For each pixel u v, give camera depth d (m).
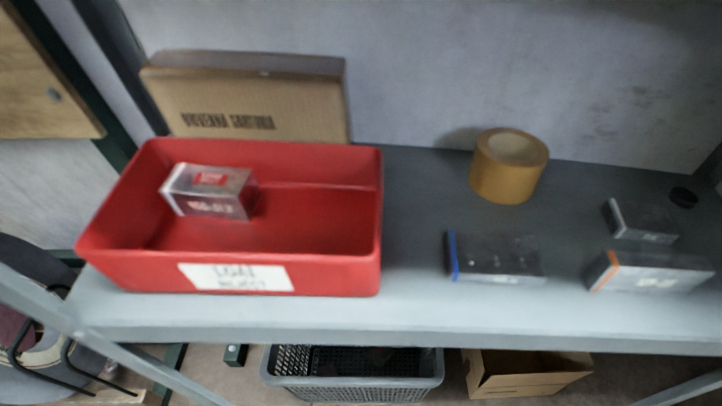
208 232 0.322
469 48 0.334
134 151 0.411
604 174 0.440
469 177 0.396
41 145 0.408
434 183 0.394
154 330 0.287
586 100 0.382
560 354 0.734
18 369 0.480
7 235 0.477
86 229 0.246
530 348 0.337
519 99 0.382
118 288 0.288
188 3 0.292
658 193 0.432
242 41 0.323
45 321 0.261
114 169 0.414
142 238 0.304
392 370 0.774
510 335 0.310
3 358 0.479
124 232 0.282
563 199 0.404
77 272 0.653
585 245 0.367
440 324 0.299
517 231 0.367
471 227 0.363
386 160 0.408
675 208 0.420
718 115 0.392
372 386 0.549
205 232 0.322
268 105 0.311
